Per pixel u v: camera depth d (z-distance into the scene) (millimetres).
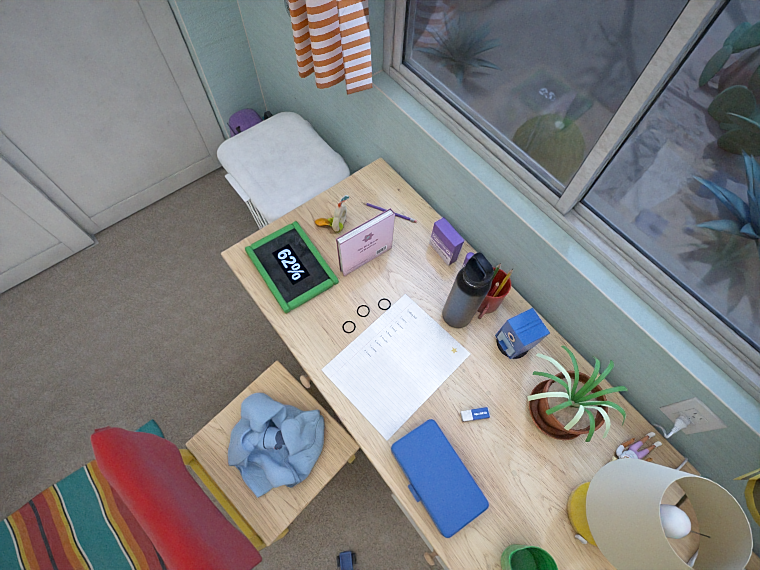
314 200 1193
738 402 777
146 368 1684
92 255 1894
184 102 1746
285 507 1131
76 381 1656
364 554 1431
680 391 847
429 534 851
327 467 1175
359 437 926
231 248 1121
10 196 1530
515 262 1051
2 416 1595
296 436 1124
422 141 1078
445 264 1114
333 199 1195
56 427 1583
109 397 1633
